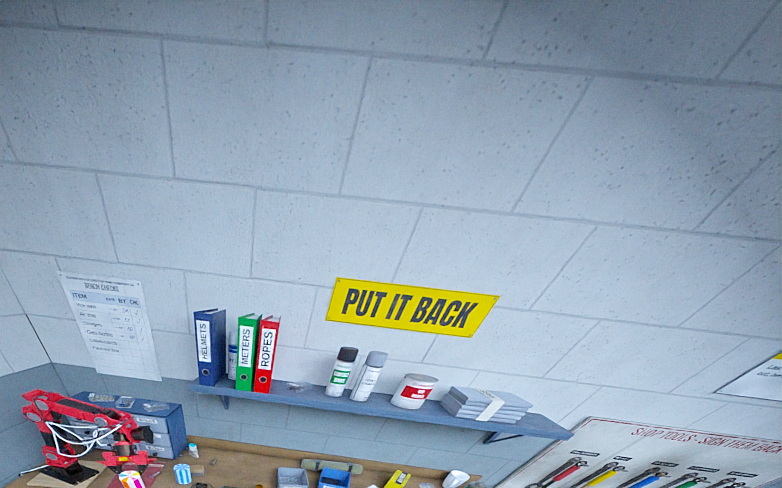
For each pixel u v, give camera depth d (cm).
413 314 88.4
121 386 126.9
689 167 59.9
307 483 119.2
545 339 89.1
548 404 106.0
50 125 67.6
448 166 64.3
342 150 64.6
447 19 50.9
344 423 126.2
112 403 120.4
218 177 70.7
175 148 67.8
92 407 88.8
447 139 61.3
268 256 82.0
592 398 101.9
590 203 65.7
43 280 95.7
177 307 96.6
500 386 103.1
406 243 75.8
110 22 55.8
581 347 89.5
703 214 64.7
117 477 120.1
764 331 80.0
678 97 53.8
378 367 90.0
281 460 144.4
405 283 82.6
